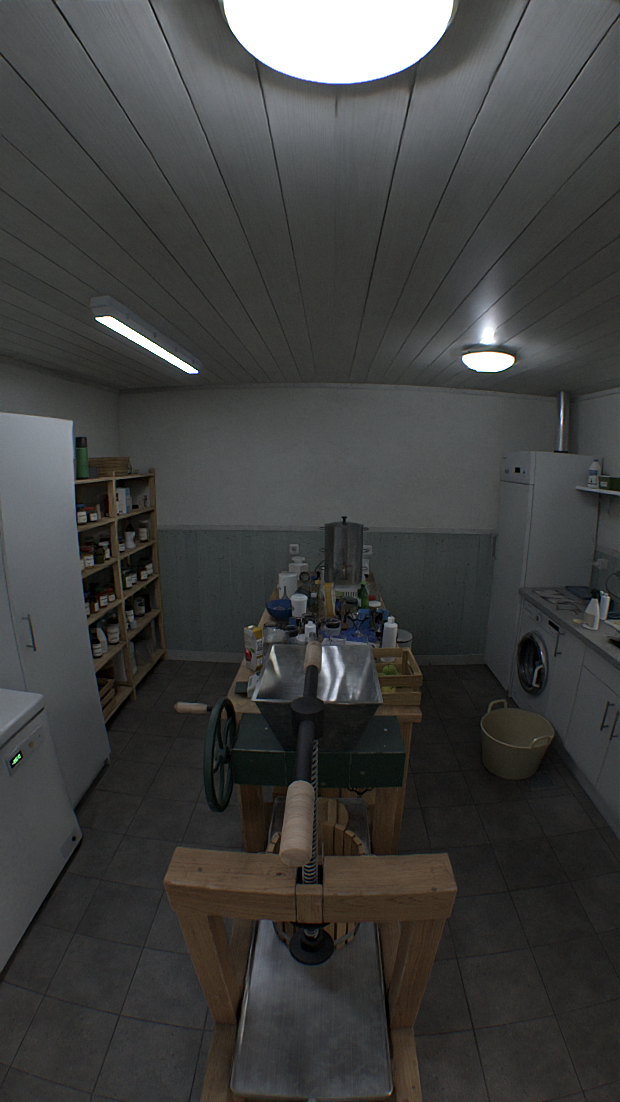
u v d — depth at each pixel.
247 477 3.603
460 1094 0.784
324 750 1.188
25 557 1.683
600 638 2.185
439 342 2.118
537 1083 0.776
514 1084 0.788
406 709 1.645
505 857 1.794
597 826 1.908
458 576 3.782
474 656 3.927
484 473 3.605
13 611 1.601
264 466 3.586
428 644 3.908
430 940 0.669
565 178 0.685
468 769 2.487
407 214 0.923
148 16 0.328
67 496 2.007
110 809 2.029
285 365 2.784
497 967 1.238
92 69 0.403
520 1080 0.798
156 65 0.424
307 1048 0.692
